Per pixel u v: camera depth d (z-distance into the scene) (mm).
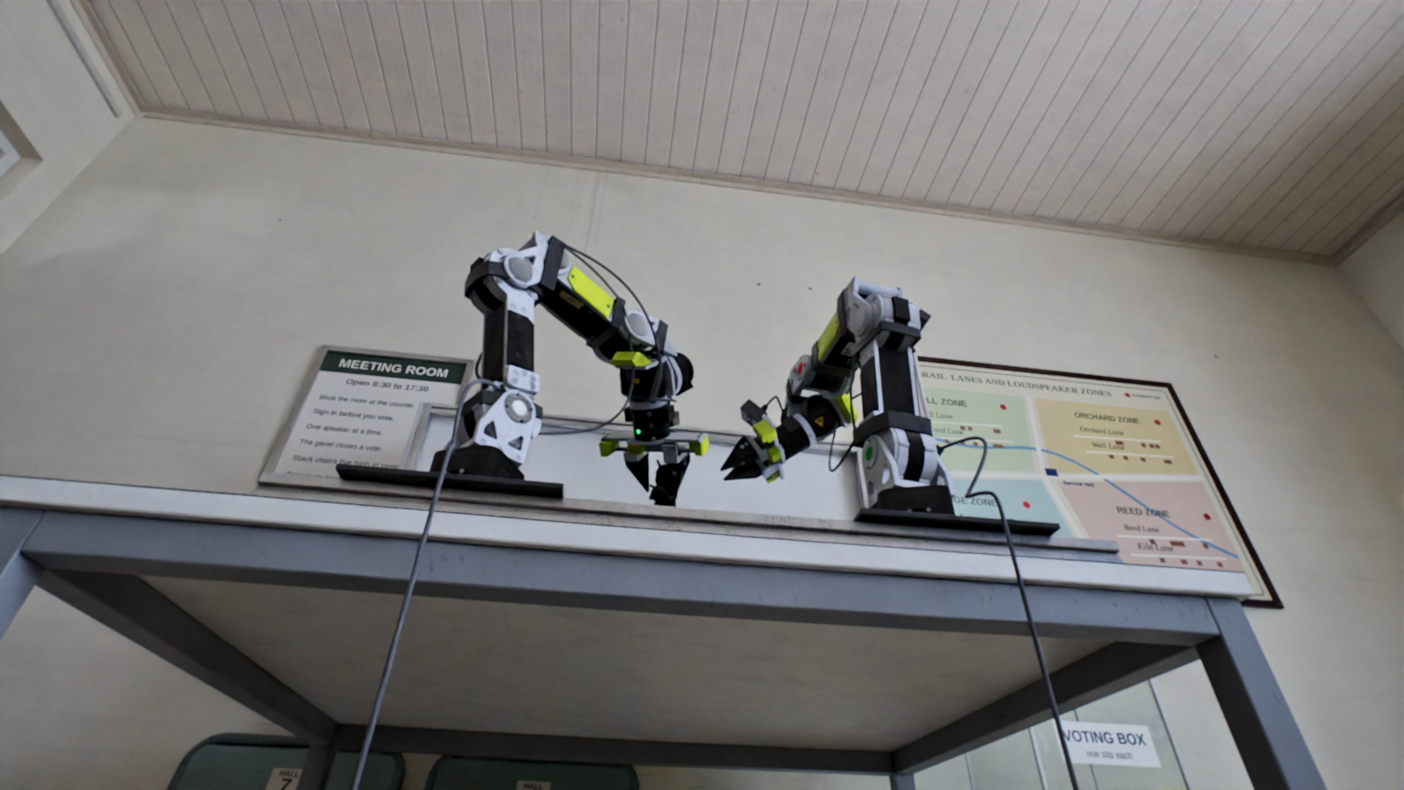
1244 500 2203
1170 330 2673
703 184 2837
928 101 2564
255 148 2610
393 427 1944
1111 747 1265
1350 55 2383
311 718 1127
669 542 614
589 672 924
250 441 1867
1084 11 2291
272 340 2080
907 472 795
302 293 2207
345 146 2687
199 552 563
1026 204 2924
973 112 2594
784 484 1737
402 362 2085
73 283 2110
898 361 896
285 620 785
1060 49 2394
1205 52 2388
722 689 979
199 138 2603
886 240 2773
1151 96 2522
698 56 2450
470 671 937
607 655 858
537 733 1271
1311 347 2727
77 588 611
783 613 613
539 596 593
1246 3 2257
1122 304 2730
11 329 1980
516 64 2486
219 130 2647
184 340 2037
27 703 1431
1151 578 654
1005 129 2647
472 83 2548
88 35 2382
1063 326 2601
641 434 1004
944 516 662
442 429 1704
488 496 631
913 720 1115
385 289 2264
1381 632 1972
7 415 1817
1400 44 2348
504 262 851
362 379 2028
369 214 2471
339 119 2675
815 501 1718
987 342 2491
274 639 846
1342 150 2678
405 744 1239
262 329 2100
